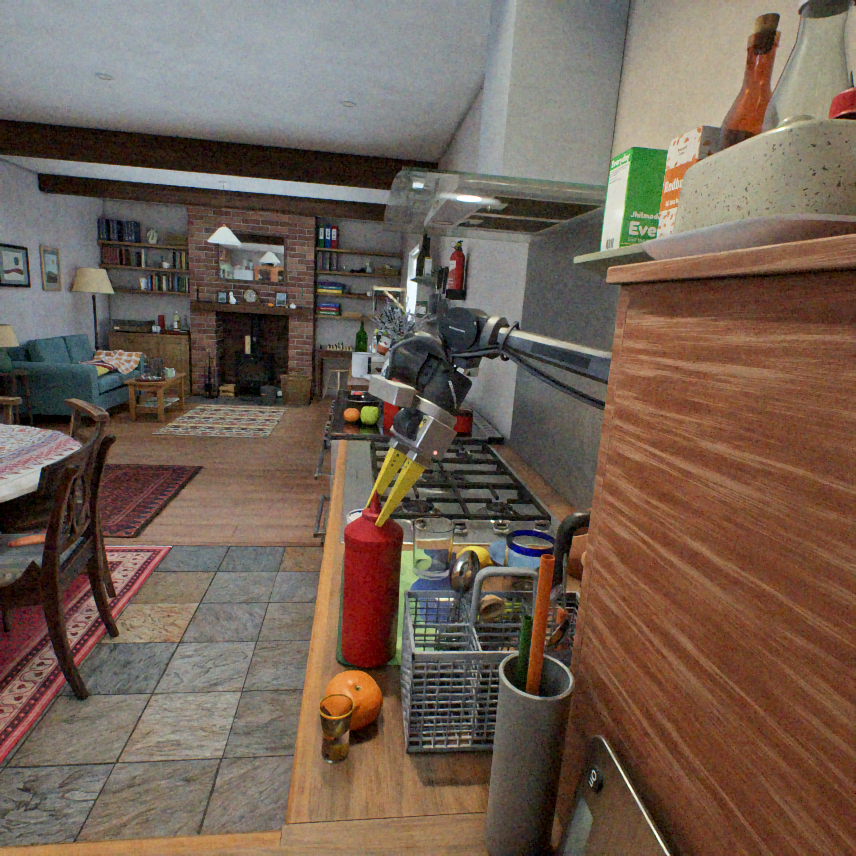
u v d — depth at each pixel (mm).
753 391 303
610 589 461
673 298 384
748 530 303
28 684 1967
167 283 7554
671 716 368
